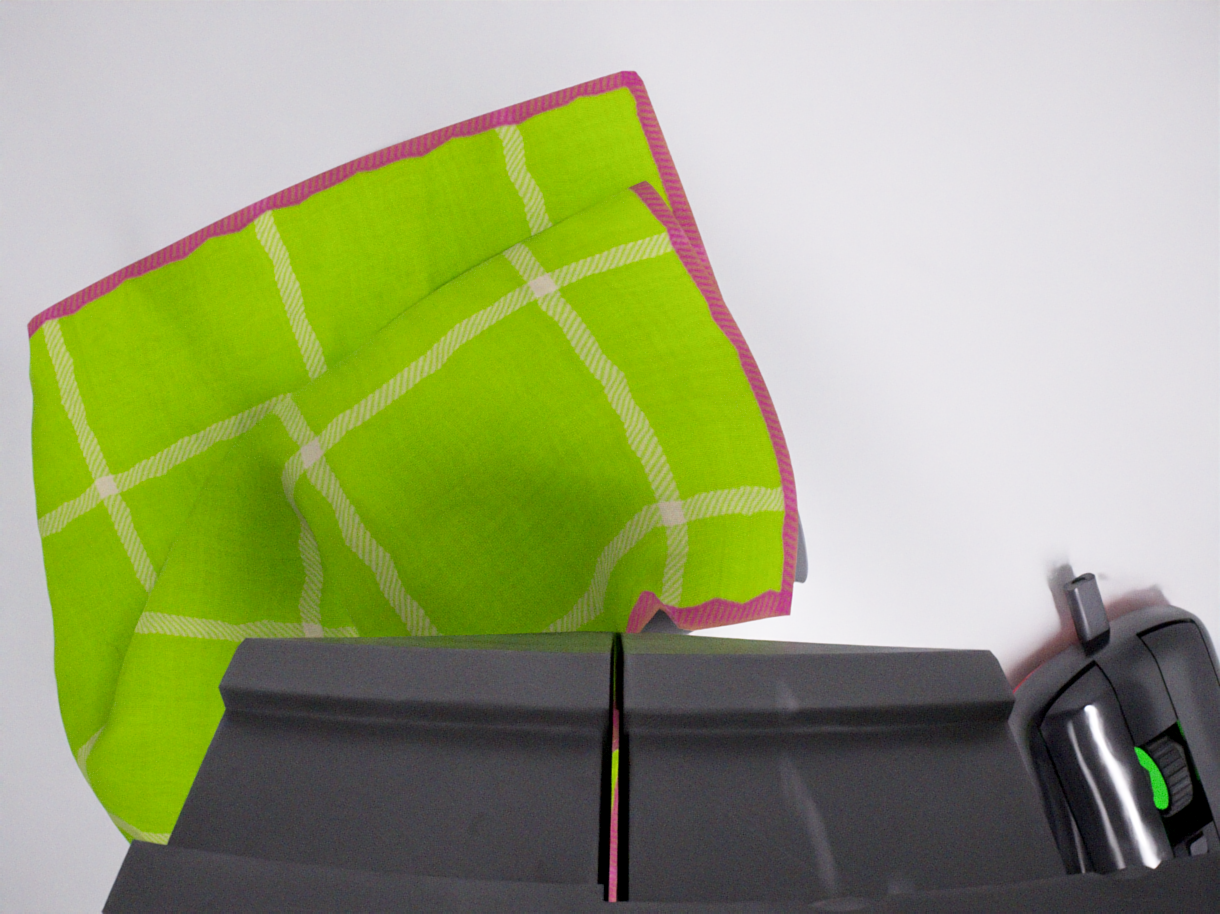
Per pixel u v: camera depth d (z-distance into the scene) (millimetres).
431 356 170
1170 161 195
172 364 187
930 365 197
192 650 179
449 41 185
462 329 171
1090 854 180
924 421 198
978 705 55
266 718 56
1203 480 204
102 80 182
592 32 187
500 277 174
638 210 179
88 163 184
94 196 185
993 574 203
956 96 192
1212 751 177
